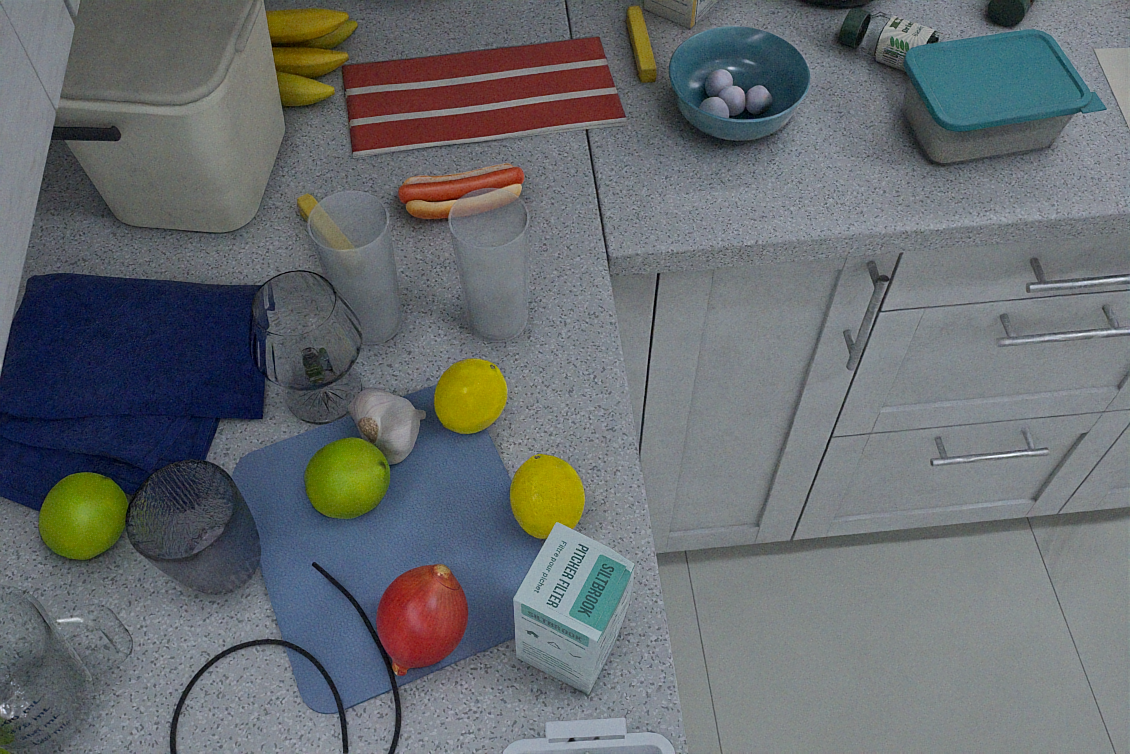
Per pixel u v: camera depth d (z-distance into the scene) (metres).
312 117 1.230
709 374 1.400
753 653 1.826
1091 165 1.185
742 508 1.727
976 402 1.517
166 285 1.057
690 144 1.205
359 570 0.924
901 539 1.939
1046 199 1.158
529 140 1.209
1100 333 1.325
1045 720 1.763
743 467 1.616
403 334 1.064
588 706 0.865
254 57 1.078
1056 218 1.146
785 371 1.413
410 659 0.840
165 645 0.893
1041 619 1.857
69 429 0.973
